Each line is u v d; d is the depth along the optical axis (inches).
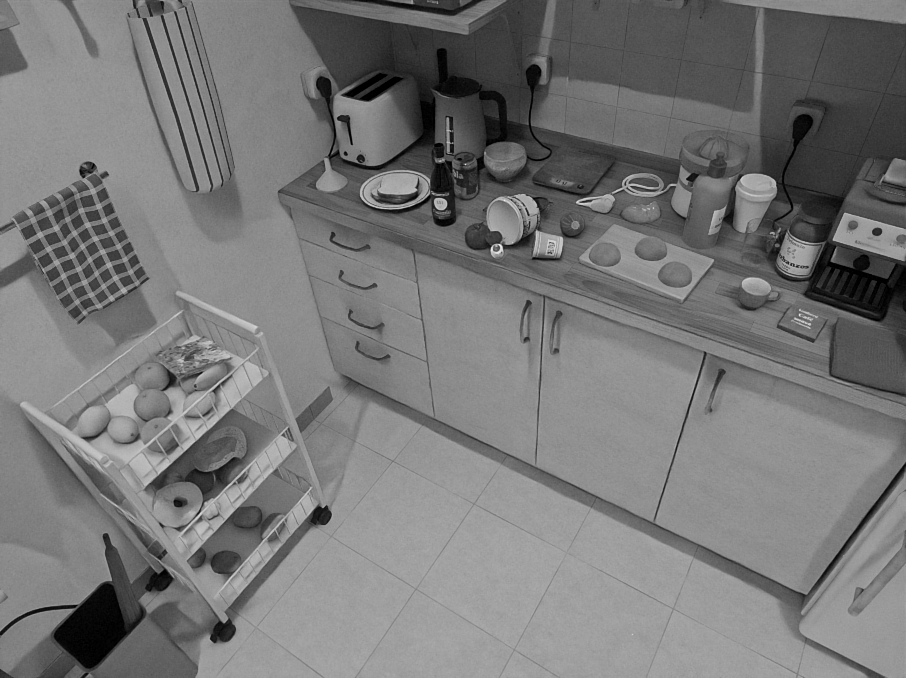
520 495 82.86
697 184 56.66
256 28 62.49
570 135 74.20
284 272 77.83
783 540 63.71
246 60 62.78
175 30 51.31
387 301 75.42
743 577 73.63
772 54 58.09
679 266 55.53
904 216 46.57
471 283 65.27
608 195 65.05
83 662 61.52
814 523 59.91
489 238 60.34
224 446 66.63
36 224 49.00
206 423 58.79
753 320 53.10
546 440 75.36
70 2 47.87
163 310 64.62
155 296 63.23
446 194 62.55
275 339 80.66
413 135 76.54
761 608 71.04
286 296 79.64
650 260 58.39
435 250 63.52
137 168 56.97
